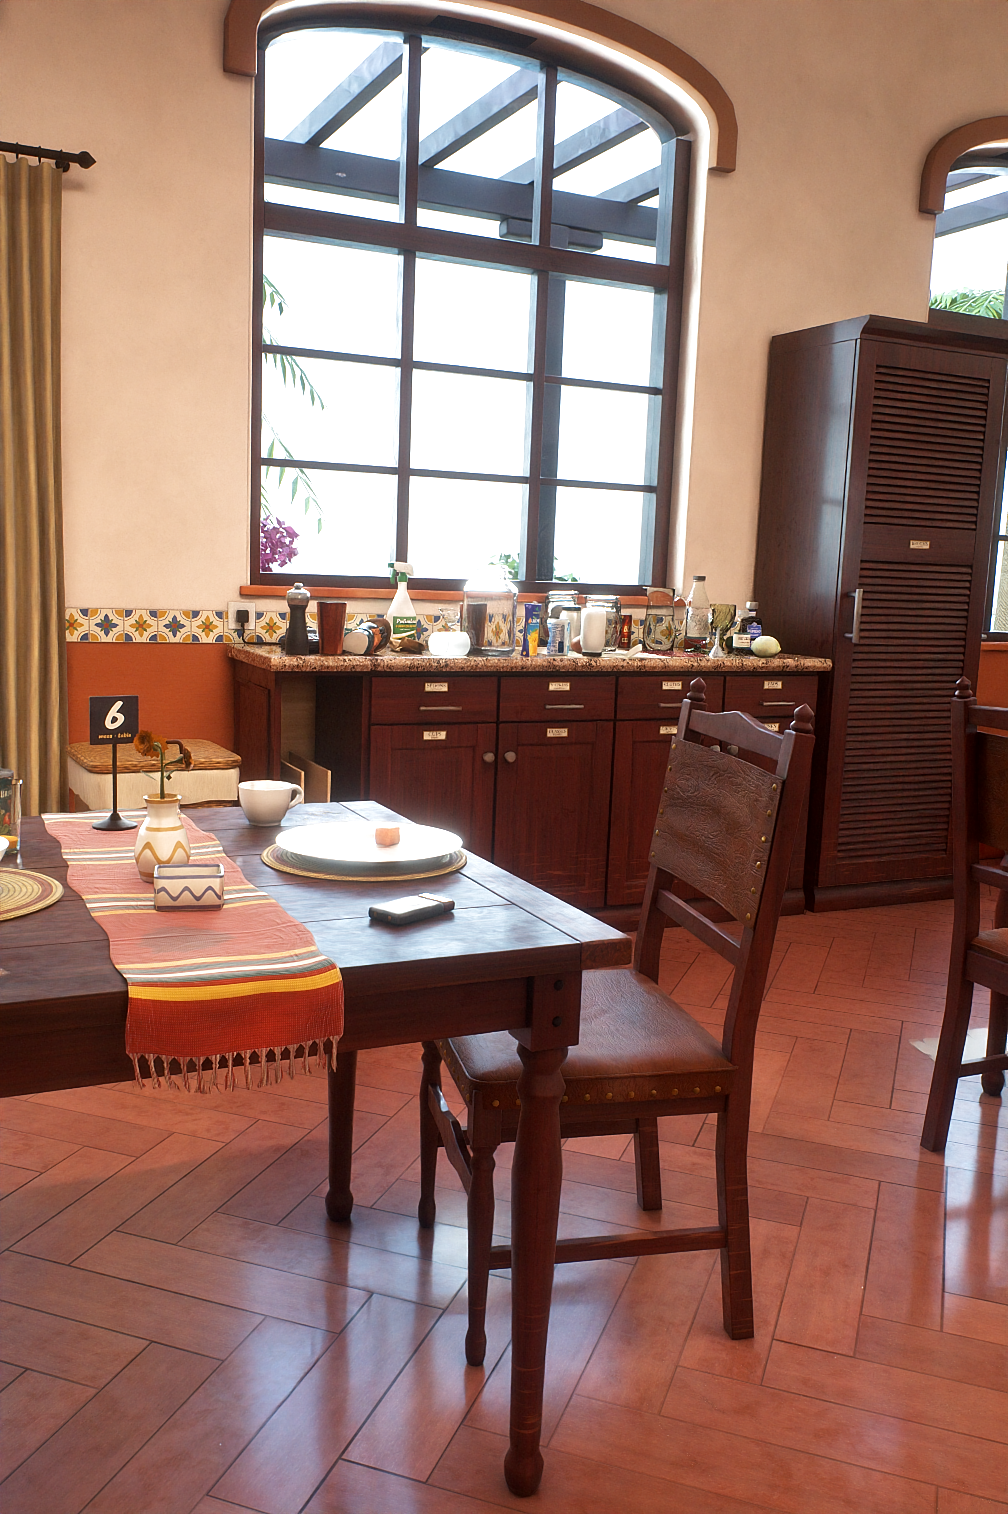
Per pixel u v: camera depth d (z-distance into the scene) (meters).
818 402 4.478
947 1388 1.919
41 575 3.721
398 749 3.801
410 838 1.952
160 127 3.720
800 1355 1.985
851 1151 2.696
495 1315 2.059
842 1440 1.794
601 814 4.130
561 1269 2.201
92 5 3.596
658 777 4.204
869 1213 2.437
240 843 1.943
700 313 4.576
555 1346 1.983
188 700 4.006
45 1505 1.613
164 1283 2.111
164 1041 1.291
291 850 1.791
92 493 3.792
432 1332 2.007
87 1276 2.122
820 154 4.694
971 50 4.913
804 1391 1.898
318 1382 1.874
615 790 4.139
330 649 3.703
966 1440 1.804
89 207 3.671
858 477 4.366
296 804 2.127
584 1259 1.944
